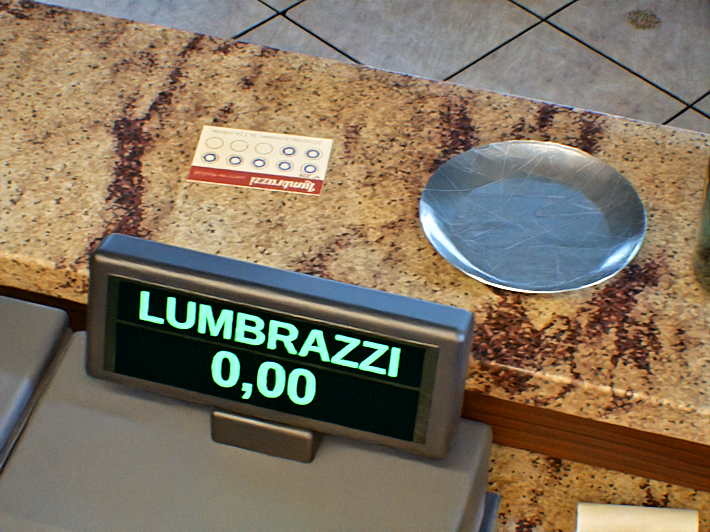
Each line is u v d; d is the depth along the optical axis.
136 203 1.258
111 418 1.133
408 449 1.081
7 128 1.307
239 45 1.378
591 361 1.170
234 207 1.258
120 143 1.299
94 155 1.290
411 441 1.076
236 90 1.342
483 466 1.131
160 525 1.082
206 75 1.353
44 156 1.288
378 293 1.070
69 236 1.234
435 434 1.072
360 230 1.246
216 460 1.113
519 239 1.238
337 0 3.301
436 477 1.108
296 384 1.079
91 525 1.081
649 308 1.203
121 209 1.254
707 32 3.267
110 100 1.331
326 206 1.261
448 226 1.243
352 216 1.255
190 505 1.091
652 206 1.269
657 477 1.363
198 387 1.097
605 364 1.168
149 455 1.115
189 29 3.234
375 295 1.067
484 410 1.366
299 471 1.109
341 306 1.055
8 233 1.235
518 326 1.189
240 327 1.072
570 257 1.227
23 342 1.154
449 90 1.348
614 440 1.351
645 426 1.166
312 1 3.297
